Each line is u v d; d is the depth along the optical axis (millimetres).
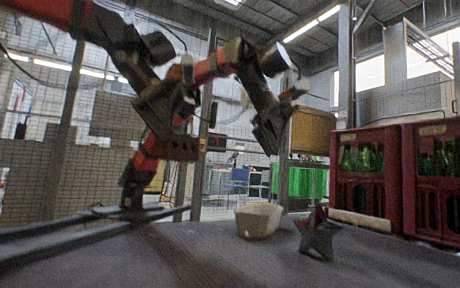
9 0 383
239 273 419
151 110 453
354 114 3248
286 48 9589
